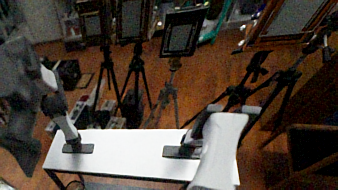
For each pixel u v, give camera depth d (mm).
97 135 940
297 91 1289
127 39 1096
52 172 998
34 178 2137
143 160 786
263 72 925
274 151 1531
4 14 3557
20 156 365
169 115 2049
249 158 1559
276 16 730
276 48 809
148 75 2519
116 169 801
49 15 3577
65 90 2888
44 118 2689
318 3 666
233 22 2468
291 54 2005
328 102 1277
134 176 768
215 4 2436
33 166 394
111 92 2557
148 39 1129
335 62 1090
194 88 2152
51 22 3680
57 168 901
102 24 1110
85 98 2322
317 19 691
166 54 1013
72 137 767
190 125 1901
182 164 726
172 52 991
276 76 1094
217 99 1257
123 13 1010
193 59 2424
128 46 3063
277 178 1421
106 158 848
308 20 710
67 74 2593
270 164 1487
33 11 3624
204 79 2181
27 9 3634
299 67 1338
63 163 907
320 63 1147
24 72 281
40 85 425
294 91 1318
